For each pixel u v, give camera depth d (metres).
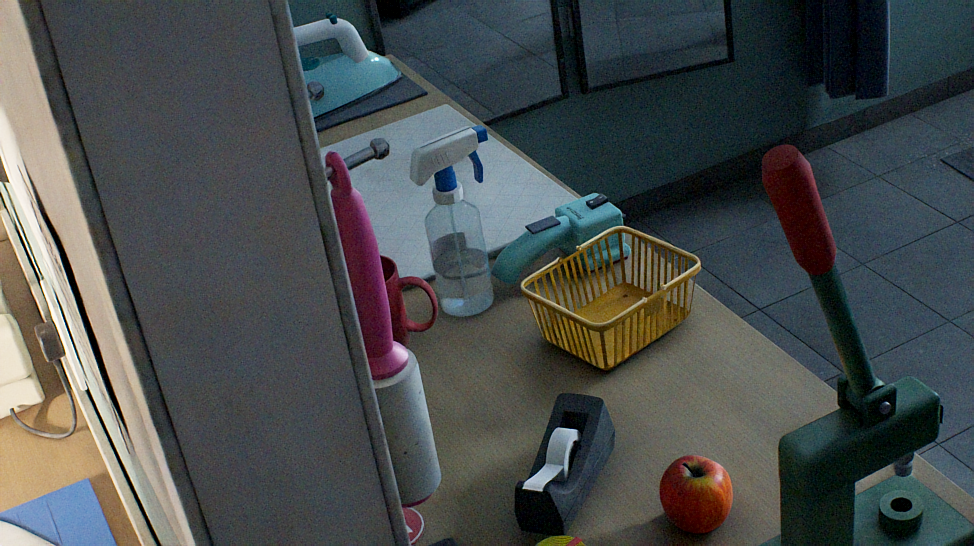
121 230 0.661
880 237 3.344
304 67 2.212
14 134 1.192
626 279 1.730
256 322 0.717
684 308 1.611
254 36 0.649
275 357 0.731
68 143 0.630
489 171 1.991
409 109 2.231
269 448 0.754
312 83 0.927
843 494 1.193
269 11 0.647
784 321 3.113
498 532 1.381
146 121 0.643
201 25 0.635
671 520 1.332
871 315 3.084
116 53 0.622
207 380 0.718
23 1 0.592
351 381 0.760
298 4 2.910
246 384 0.730
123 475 1.490
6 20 0.827
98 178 0.644
